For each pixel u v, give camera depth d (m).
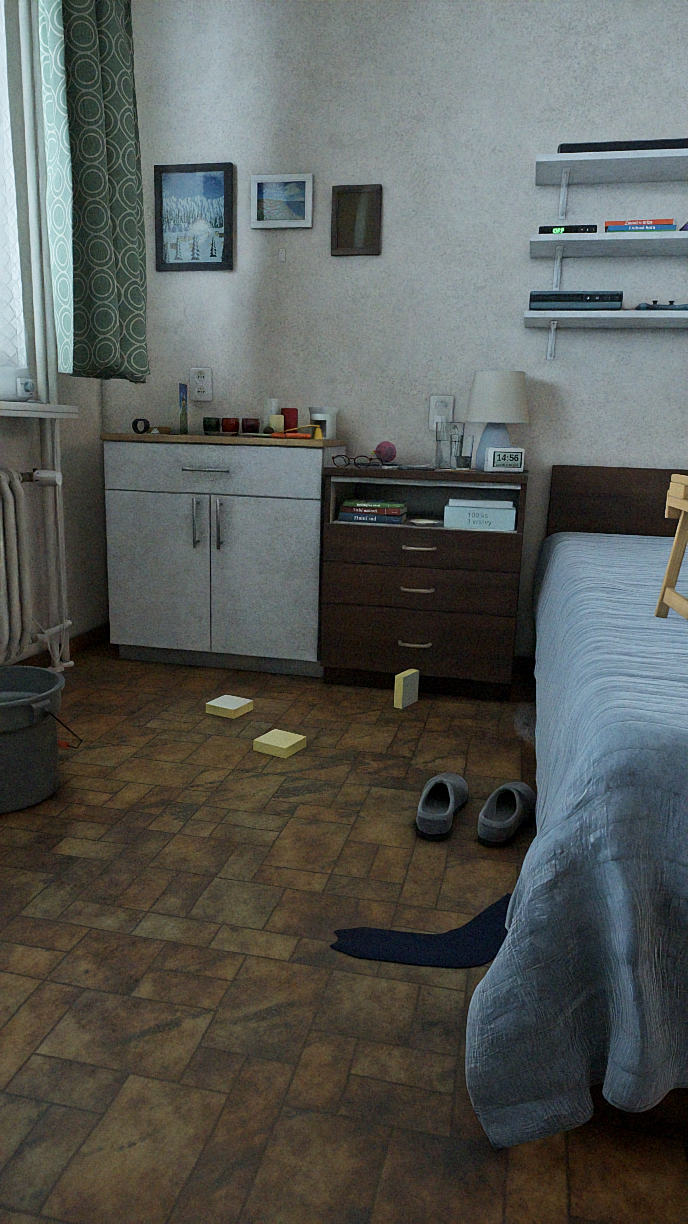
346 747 2.239
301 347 2.927
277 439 2.643
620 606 1.595
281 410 2.863
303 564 2.721
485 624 2.564
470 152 2.678
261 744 2.182
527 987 0.941
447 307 2.792
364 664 2.678
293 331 2.921
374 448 2.944
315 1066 1.115
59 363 2.326
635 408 2.729
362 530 2.588
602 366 2.724
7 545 2.413
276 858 1.651
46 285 2.633
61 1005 1.217
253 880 1.568
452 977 1.306
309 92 2.746
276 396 2.982
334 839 1.734
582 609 1.577
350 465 2.734
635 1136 1.019
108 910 1.458
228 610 2.814
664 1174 0.967
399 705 2.565
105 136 2.267
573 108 2.588
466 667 2.606
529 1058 0.944
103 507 3.206
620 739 0.937
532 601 2.847
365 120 2.727
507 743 2.303
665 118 2.539
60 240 2.227
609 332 2.699
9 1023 1.178
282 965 1.323
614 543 2.545
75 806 1.848
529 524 2.881
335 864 1.635
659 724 0.941
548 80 2.587
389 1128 1.020
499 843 1.713
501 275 2.734
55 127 2.147
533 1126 0.949
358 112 2.726
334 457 2.578
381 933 1.407
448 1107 1.054
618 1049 0.923
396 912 1.478
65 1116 1.023
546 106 2.603
